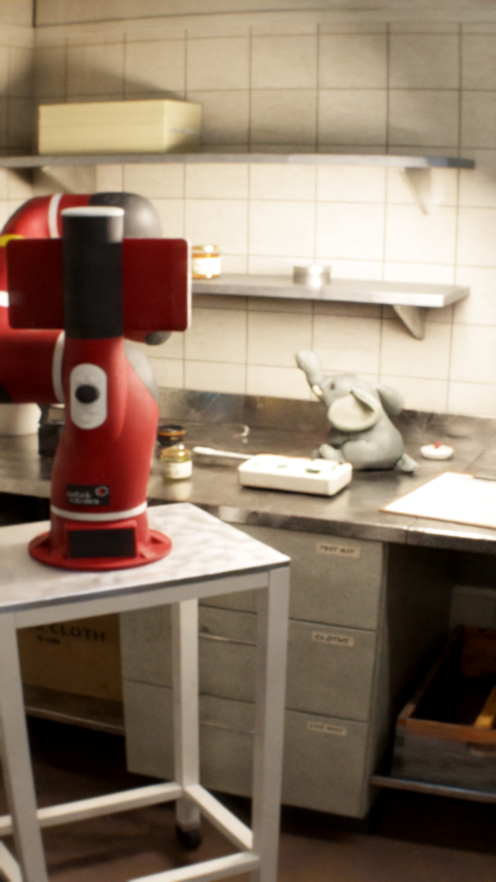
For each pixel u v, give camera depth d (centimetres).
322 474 206.4
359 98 229.5
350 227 240.0
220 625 210.9
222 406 263.1
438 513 196.4
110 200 187.6
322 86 231.5
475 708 242.3
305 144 237.4
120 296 157.7
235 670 213.0
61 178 244.4
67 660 246.2
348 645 202.0
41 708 241.3
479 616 258.1
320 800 216.1
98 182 258.5
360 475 221.9
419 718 220.2
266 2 229.6
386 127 229.6
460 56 218.4
